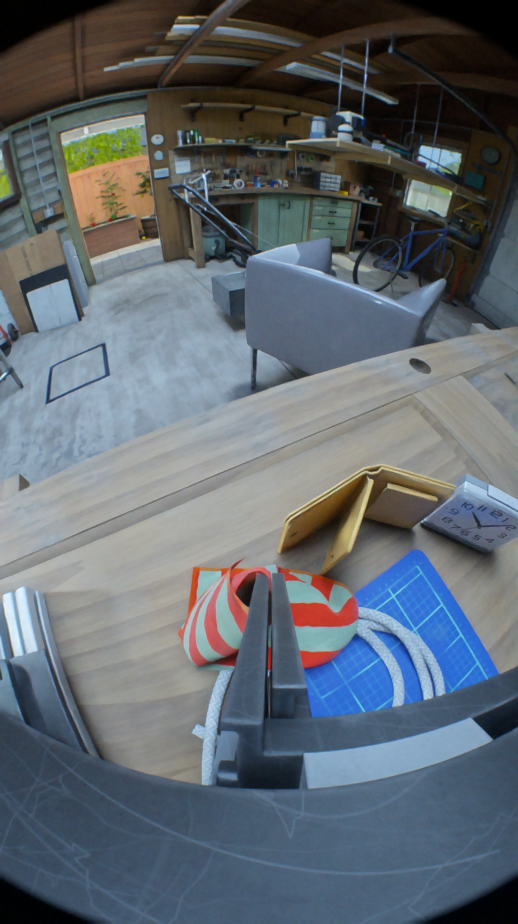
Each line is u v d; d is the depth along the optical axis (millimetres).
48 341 1931
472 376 513
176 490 341
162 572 294
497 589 269
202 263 2635
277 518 333
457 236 2042
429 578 285
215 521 330
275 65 736
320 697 219
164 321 1952
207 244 2628
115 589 279
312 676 232
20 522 305
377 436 405
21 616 213
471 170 1396
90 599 270
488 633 239
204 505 341
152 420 1375
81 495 333
